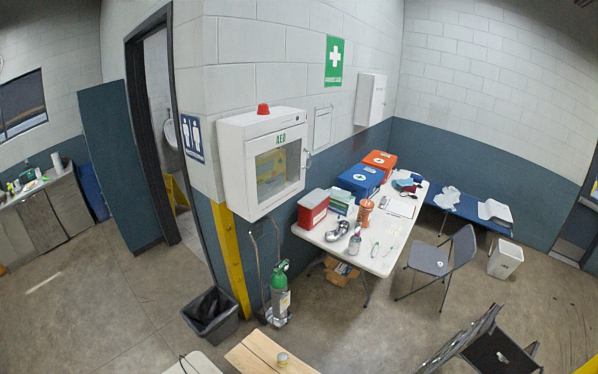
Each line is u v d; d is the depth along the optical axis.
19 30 0.863
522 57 1.572
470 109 2.324
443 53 2.255
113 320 1.402
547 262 1.849
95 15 1.776
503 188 2.335
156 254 2.204
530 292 1.553
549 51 1.251
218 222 1.151
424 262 1.695
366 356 1.388
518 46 1.547
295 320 1.698
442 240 2.519
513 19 1.418
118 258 2.051
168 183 2.567
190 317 1.354
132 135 1.771
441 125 2.664
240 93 0.955
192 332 1.503
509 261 1.709
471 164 2.564
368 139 2.473
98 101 1.395
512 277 1.820
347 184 1.887
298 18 1.039
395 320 1.654
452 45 2.132
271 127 0.943
